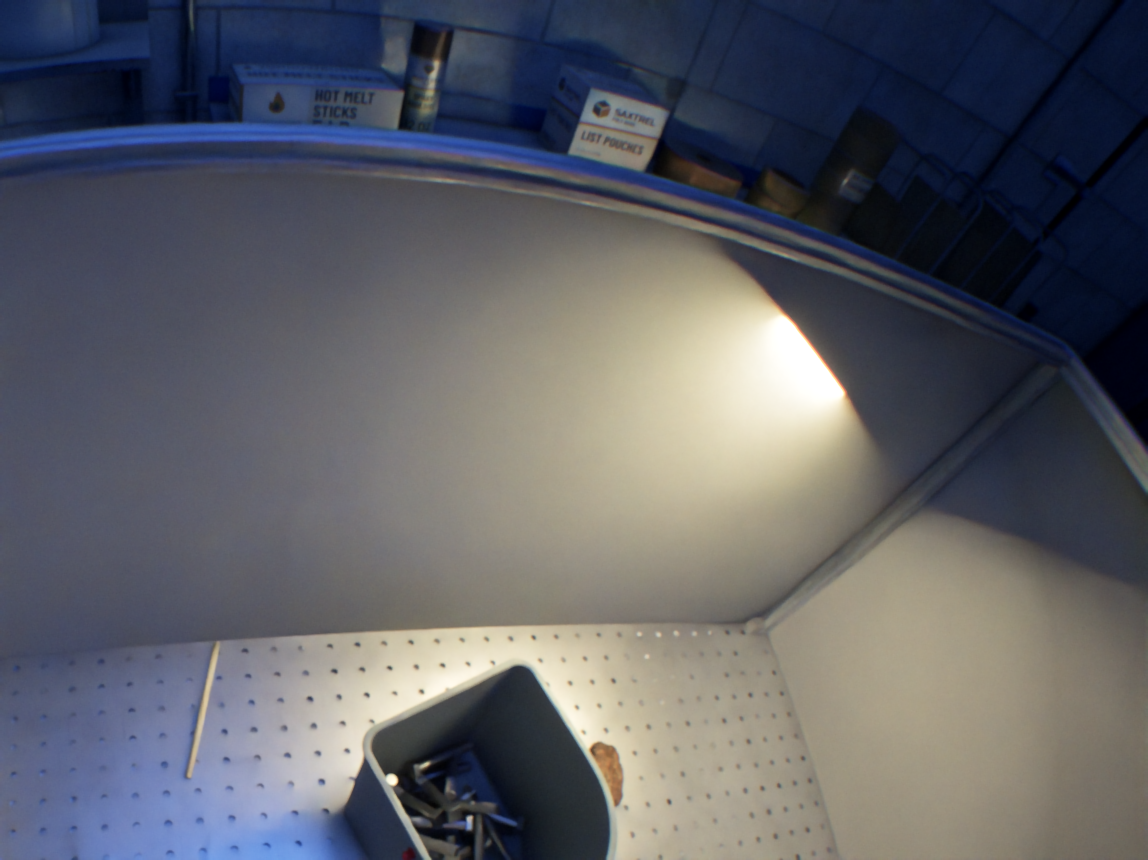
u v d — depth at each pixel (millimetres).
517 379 682
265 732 1161
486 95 937
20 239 506
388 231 517
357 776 965
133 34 749
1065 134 584
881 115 666
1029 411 542
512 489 866
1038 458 546
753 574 1068
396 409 731
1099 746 504
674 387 672
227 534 940
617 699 1182
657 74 823
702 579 1087
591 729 1160
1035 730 613
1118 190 621
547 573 1067
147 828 1102
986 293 848
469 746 1097
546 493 873
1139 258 730
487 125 942
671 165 865
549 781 961
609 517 922
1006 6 445
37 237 506
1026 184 722
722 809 1099
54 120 993
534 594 1129
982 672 708
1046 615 578
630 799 1110
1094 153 584
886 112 727
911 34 568
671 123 912
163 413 723
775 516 899
